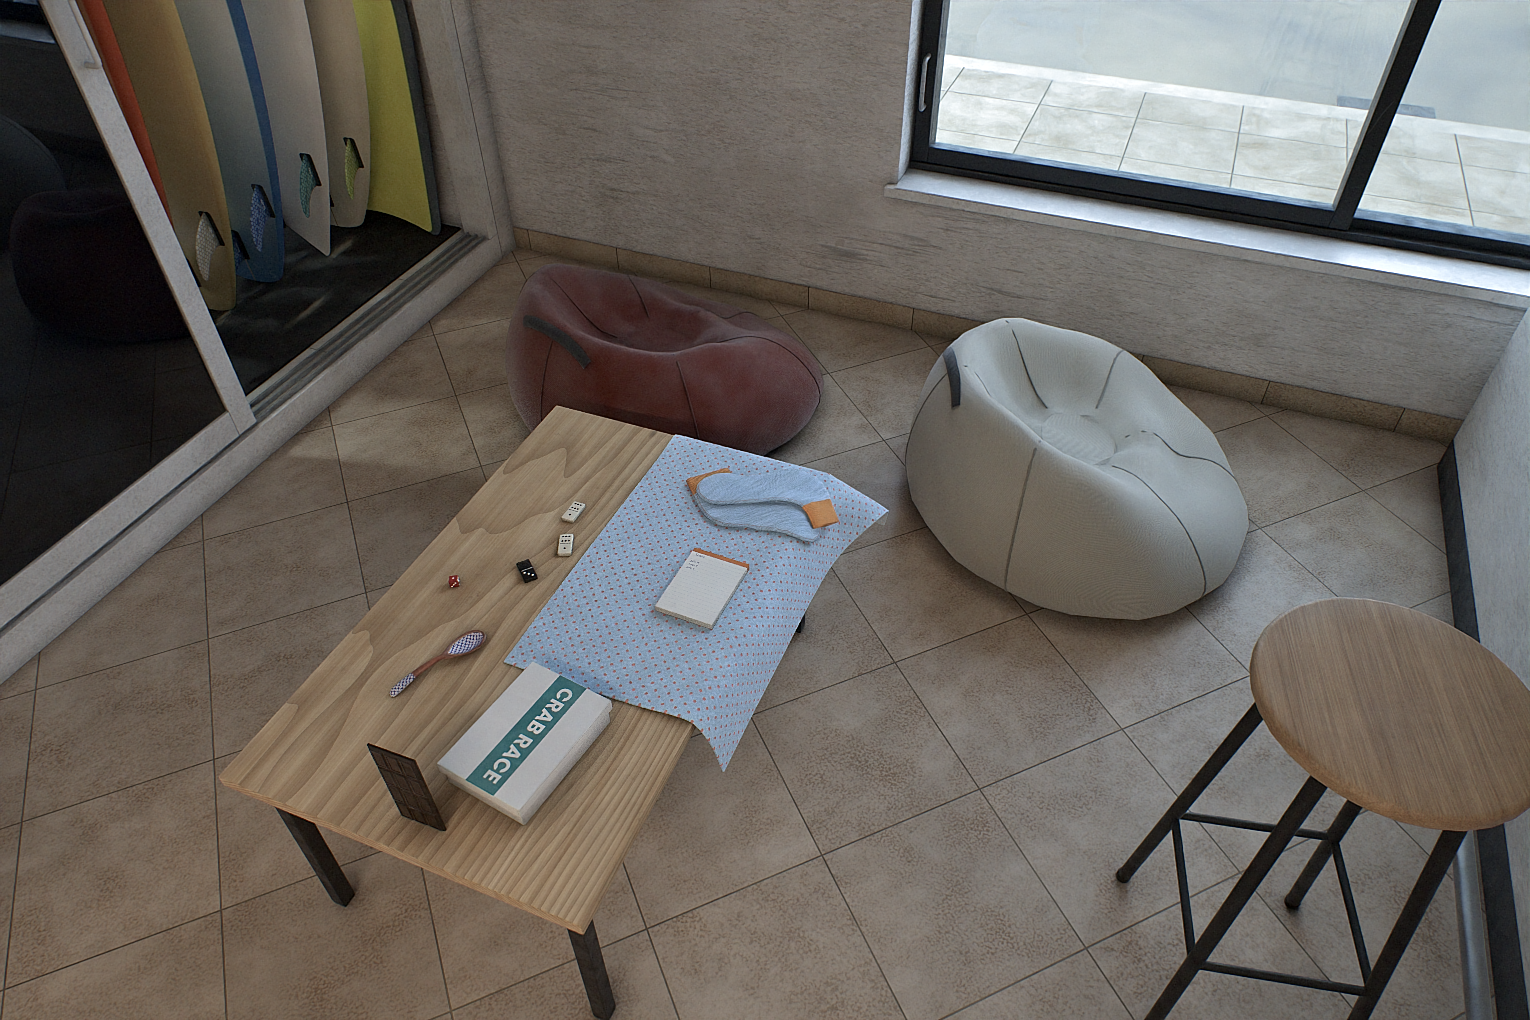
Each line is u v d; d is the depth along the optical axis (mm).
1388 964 1365
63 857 1854
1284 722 1172
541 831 1427
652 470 1983
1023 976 1692
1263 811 1911
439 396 2865
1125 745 2018
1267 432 2732
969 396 2209
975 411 2175
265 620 2265
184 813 1918
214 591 2329
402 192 3282
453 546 1838
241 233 2972
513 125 3176
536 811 1450
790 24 2652
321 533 2466
